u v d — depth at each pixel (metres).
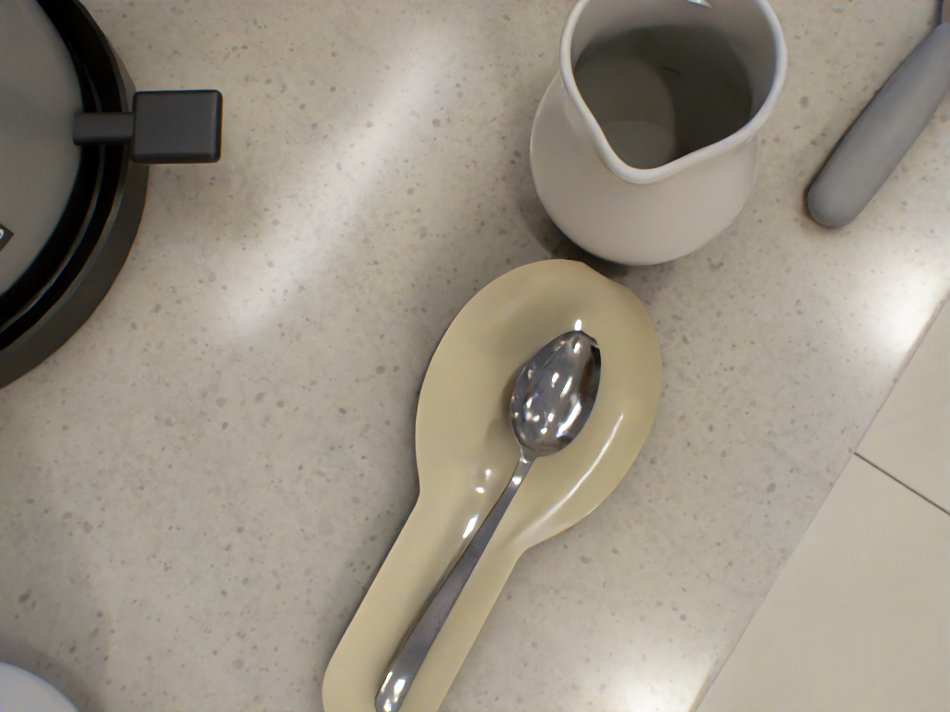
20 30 0.321
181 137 0.347
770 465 0.362
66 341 0.372
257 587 0.354
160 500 0.361
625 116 0.382
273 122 0.393
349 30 0.401
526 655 0.348
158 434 0.366
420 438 0.348
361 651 0.341
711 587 0.353
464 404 0.358
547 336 0.365
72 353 0.373
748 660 1.229
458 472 0.353
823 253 0.380
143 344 0.373
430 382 0.351
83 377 0.371
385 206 0.385
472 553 0.338
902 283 0.377
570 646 0.349
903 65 0.387
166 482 0.362
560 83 0.311
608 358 0.365
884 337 0.372
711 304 0.376
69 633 0.351
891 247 0.380
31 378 0.371
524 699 0.345
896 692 1.219
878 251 0.380
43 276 0.355
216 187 0.387
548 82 0.396
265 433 0.366
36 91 0.325
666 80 0.366
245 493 0.361
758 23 0.295
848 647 1.231
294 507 0.360
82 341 0.374
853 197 0.372
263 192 0.386
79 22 0.380
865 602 1.243
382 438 0.365
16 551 0.357
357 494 0.361
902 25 0.401
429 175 0.388
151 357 0.372
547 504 0.354
